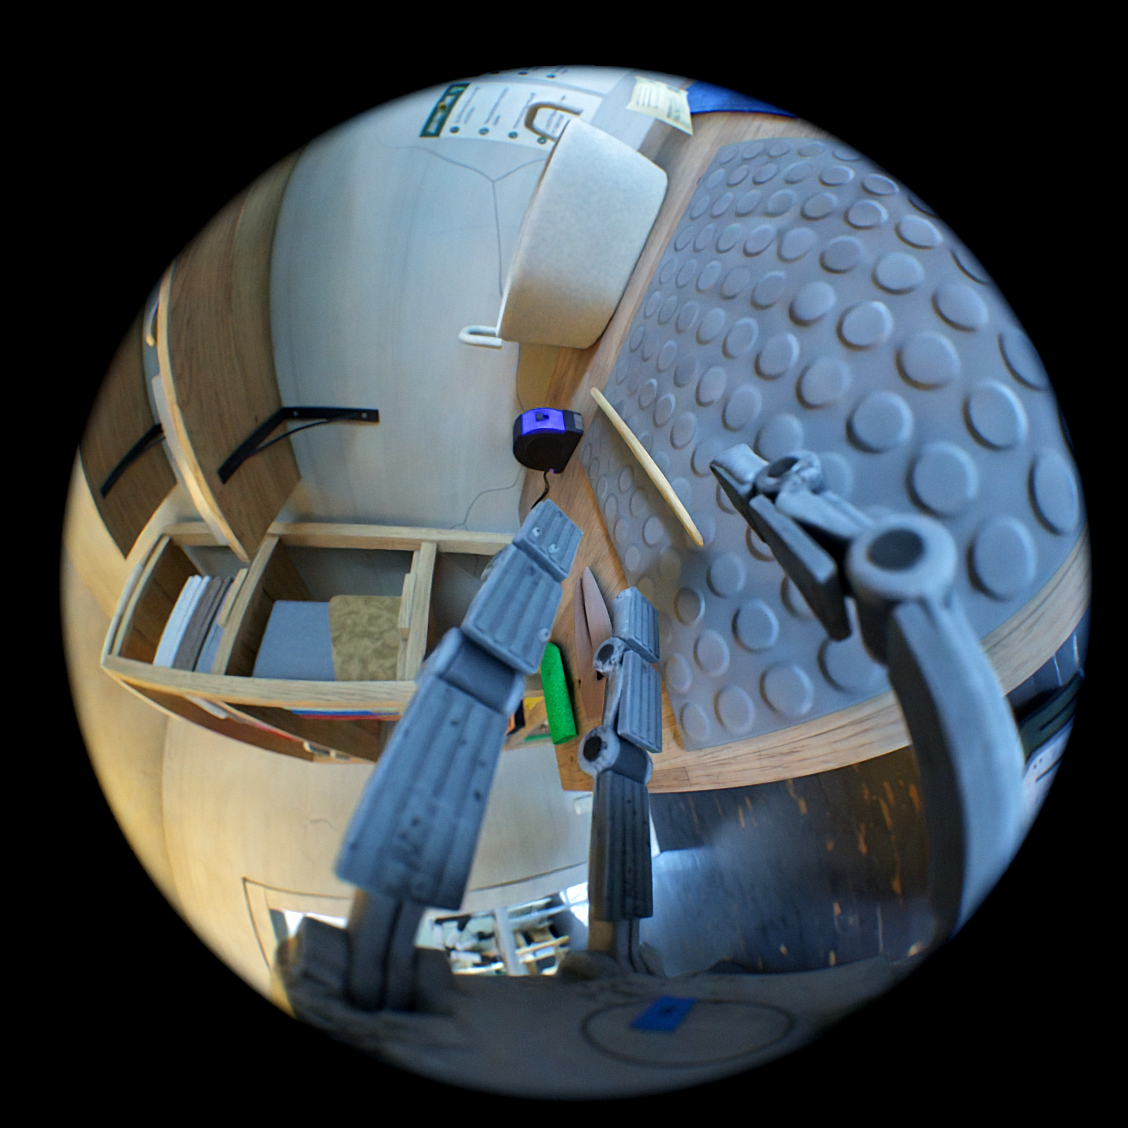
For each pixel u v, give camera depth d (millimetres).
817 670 77
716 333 110
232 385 188
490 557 737
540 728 1158
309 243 151
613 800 63
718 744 111
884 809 430
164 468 239
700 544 122
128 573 316
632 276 181
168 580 323
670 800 1227
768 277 77
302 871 669
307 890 623
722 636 115
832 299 57
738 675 106
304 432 362
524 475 561
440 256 238
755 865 741
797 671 83
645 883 52
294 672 377
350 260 198
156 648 272
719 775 113
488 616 59
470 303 300
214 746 765
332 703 326
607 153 88
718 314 106
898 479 54
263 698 278
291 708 430
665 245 138
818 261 55
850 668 67
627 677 89
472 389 402
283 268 159
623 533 192
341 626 448
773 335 83
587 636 228
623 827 60
